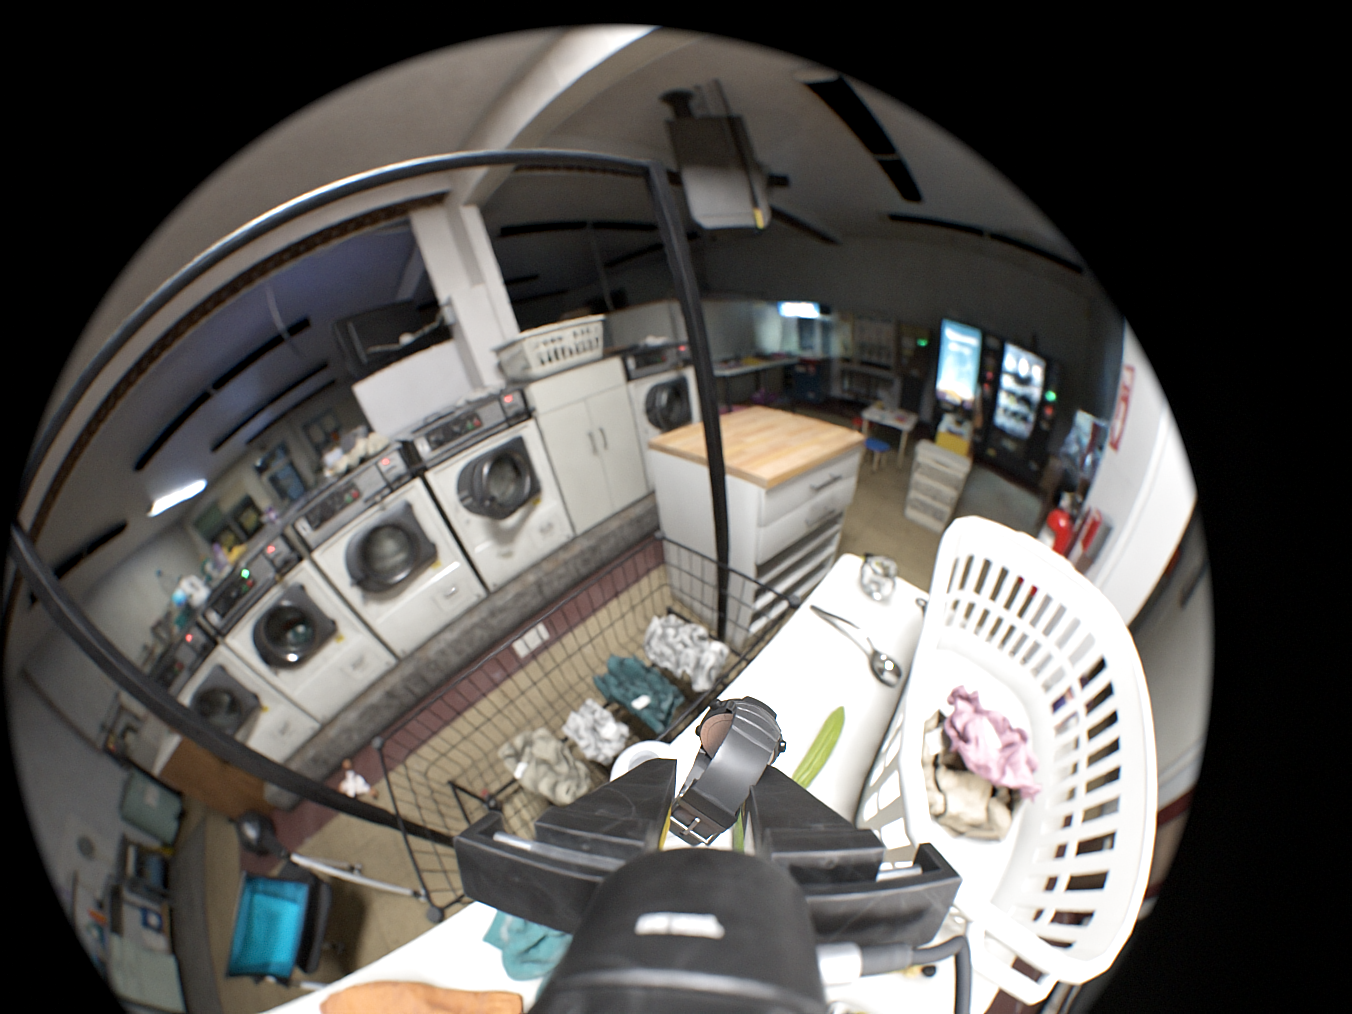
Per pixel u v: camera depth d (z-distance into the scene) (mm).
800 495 1063
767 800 111
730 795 127
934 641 248
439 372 1710
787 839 75
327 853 1314
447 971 345
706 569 1514
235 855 1308
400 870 1230
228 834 1439
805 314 3184
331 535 1250
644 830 87
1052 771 216
